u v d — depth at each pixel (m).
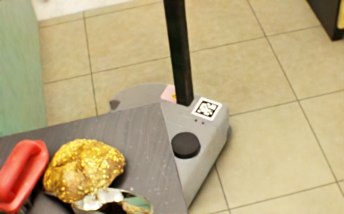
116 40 1.781
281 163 1.390
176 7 1.099
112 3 1.929
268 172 1.375
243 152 1.425
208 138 1.274
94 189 0.701
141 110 0.842
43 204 0.738
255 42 1.715
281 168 1.379
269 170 1.379
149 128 0.816
